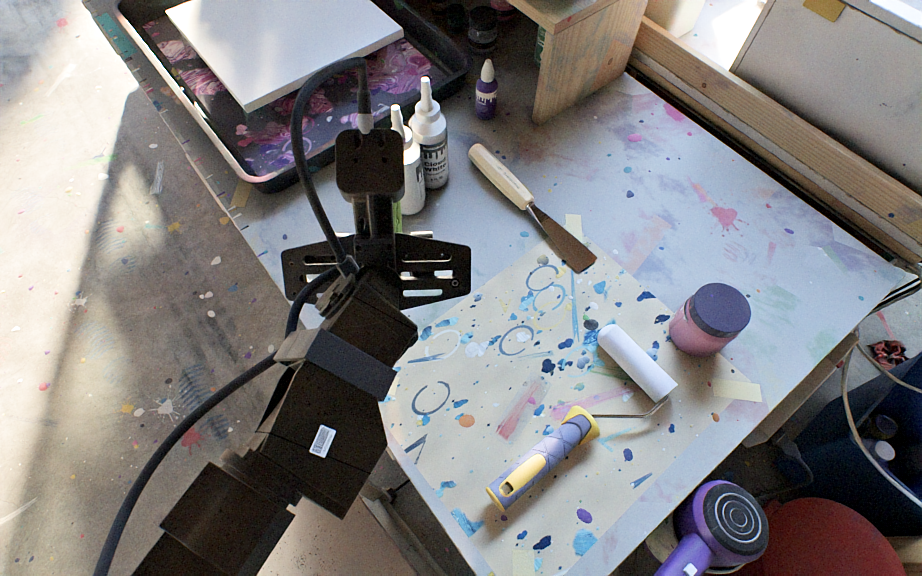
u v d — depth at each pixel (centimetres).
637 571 128.9
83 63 223.1
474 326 68.2
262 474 23.5
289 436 24.8
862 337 159.6
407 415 62.4
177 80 91.3
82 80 217.8
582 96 88.3
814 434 131.6
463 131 85.5
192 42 84.5
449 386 64.2
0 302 166.4
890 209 72.7
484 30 90.4
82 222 181.8
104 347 158.7
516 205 76.9
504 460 59.8
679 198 78.5
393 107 61.3
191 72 91.9
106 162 195.4
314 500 25.0
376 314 28.9
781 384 64.2
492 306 69.6
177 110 88.0
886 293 70.4
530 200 75.6
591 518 56.8
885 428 133.6
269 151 82.6
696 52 84.5
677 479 58.8
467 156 82.8
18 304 166.0
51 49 227.8
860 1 64.9
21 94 213.8
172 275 171.1
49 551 131.4
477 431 61.5
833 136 76.7
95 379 153.7
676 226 76.0
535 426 61.7
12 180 191.2
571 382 64.4
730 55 91.6
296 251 38.7
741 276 71.8
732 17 96.9
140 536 133.1
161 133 202.7
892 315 163.3
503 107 88.2
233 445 144.2
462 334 67.6
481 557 55.0
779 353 66.2
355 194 34.0
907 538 107.5
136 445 144.2
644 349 66.5
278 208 77.8
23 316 163.9
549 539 55.8
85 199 186.8
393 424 61.9
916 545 103.4
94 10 101.8
